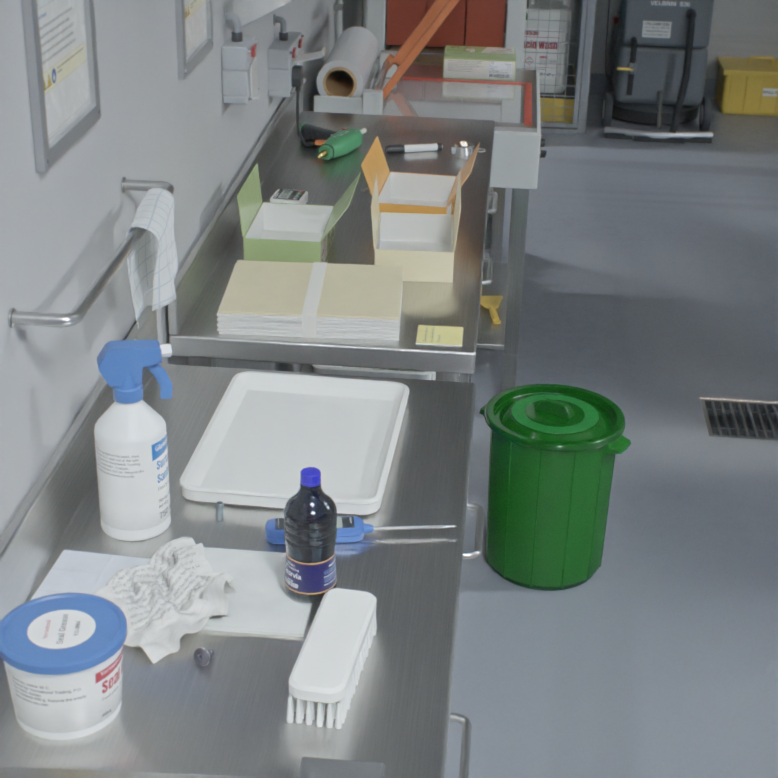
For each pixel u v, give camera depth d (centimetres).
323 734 149.0
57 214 178.8
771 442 406.2
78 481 187.7
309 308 241.1
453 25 453.1
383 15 452.7
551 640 318.0
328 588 168.8
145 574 170.5
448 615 168.8
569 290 506.6
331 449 204.4
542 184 616.2
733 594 336.4
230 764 144.4
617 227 568.5
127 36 206.5
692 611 329.6
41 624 148.2
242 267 257.6
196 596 169.8
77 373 191.6
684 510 370.7
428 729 150.1
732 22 739.9
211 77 266.7
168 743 147.0
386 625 166.7
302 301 244.0
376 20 453.5
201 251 254.4
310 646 154.4
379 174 295.6
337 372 346.7
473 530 359.1
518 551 332.0
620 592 335.8
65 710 145.2
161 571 173.2
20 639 145.9
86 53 185.2
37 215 171.1
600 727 291.5
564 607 329.7
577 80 676.9
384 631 165.6
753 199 605.4
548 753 283.9
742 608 331.3
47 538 175.7
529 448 319.1
